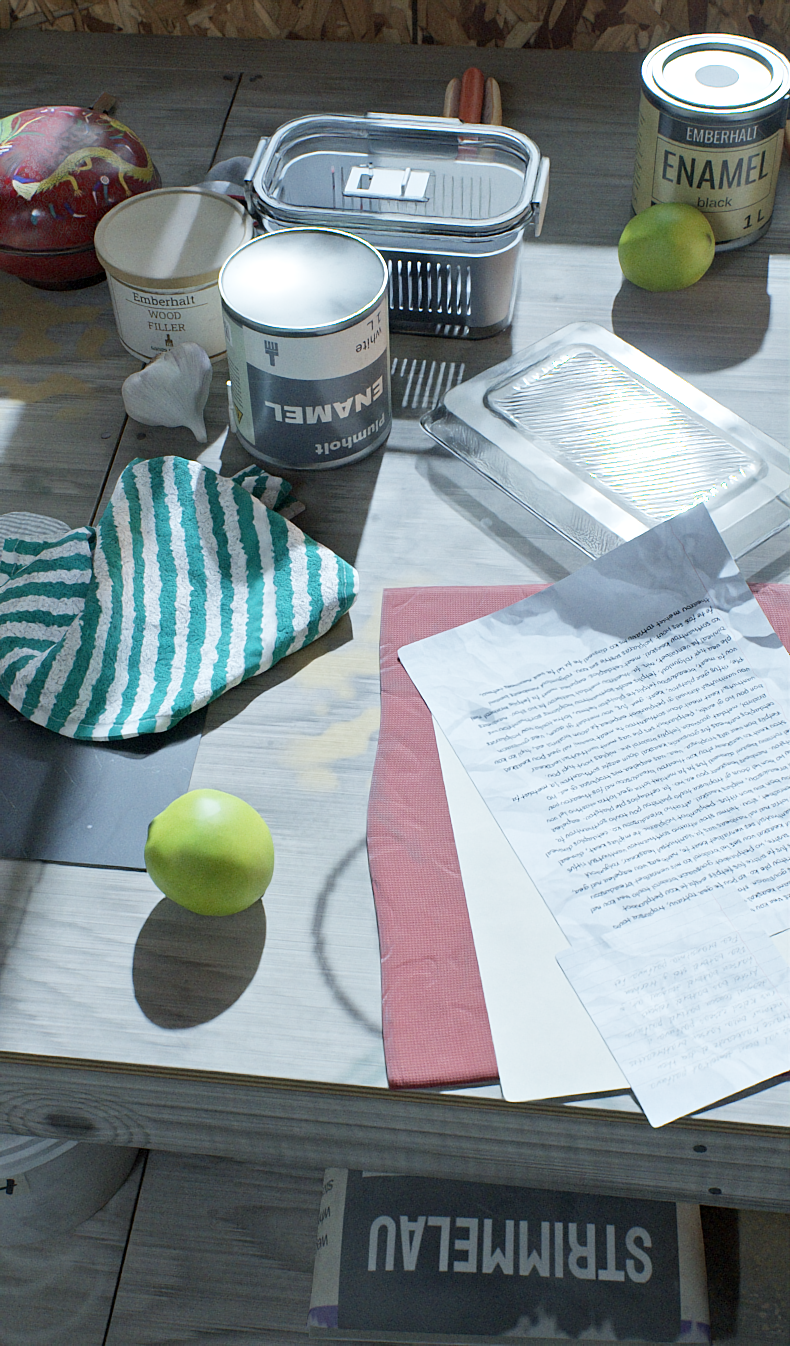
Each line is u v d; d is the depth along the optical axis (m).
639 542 1.145
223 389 1.331
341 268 1.219
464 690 1.127
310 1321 1.366
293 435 1.243
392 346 1.358
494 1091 0.948
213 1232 1.474
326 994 0.989
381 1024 0.976
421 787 1.079
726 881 1.028
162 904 1.031
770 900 1.018
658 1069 0.949
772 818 1.056
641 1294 1.348
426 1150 1.001
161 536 1.189
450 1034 0.968
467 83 1.530
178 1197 1.495
